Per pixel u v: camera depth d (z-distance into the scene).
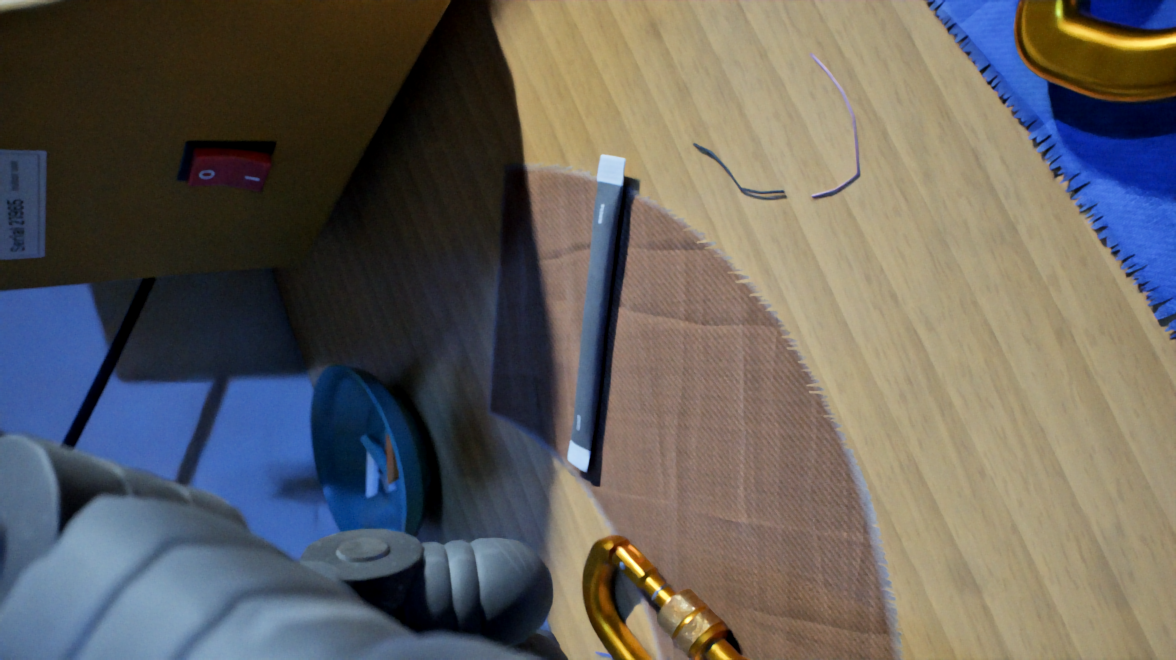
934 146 0.183
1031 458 0.182
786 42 0.206
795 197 0.214
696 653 0.260
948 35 0.174
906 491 0.208
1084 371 0.169
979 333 0.185
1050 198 0.166
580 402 0.292
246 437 0.496
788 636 0.249
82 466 0.051
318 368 0.501
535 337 0.316
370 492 0.437
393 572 0.089
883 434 0.210
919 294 0.194
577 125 0.273
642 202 0.256
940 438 0.198
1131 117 0.152
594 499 0.310
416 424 0.404
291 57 0.278
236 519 0.062
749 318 0.233
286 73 0.285
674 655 0.294
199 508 0.054
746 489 0.249
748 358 0.237
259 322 0.522
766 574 0.250
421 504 0.395
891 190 0.193
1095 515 0.173
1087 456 0.172
